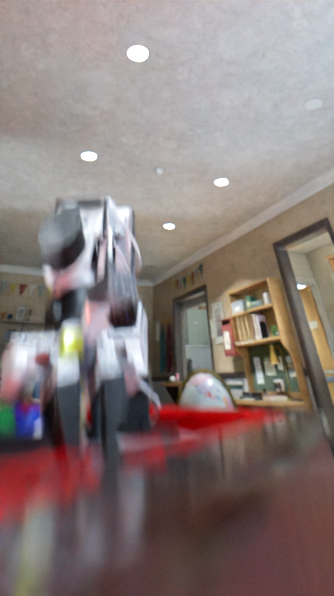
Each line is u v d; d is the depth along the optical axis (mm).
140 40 2197
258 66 2364
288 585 193
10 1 1984
